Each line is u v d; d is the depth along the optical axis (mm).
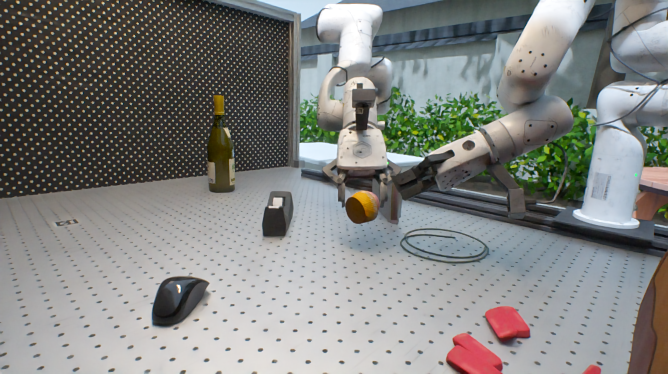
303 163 1612
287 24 1505
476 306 482
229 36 1323
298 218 853
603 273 600
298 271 570
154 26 1129
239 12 1335
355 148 693
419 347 392
